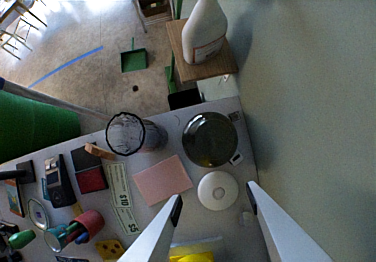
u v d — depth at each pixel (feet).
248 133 1.431
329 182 0.489
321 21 0.337
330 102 0.433
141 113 4.551
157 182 1.389
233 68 1.256
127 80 4.643
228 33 1.197
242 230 1.347
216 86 2.203
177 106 4.506
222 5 1.076
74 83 4.743
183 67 1.274
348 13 0.217
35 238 1.425
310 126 0.584
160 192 1.382
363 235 0.256
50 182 1.310
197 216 1.378
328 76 0.408
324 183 0.523
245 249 1.328
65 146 1.481
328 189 0.495
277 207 0.260
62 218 1.429
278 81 0.755
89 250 1.390
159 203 1.402
